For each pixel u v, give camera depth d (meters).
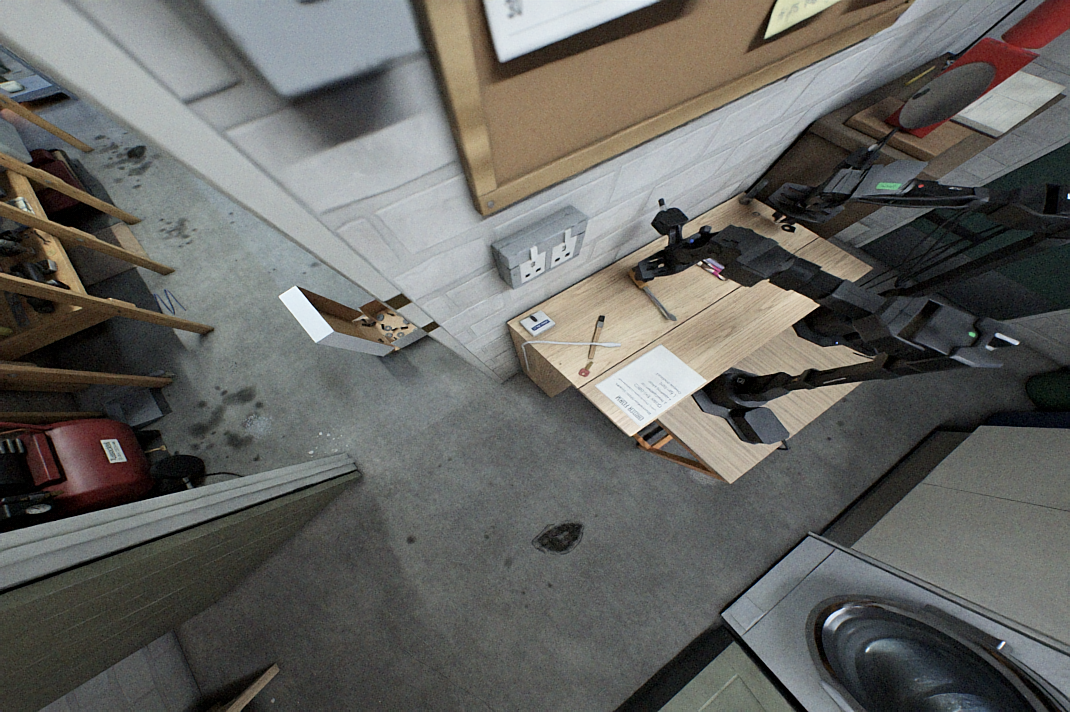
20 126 1.937
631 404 0.509
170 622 0.851
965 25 0.534
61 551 0.451
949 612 0.683
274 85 0.106
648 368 0.532
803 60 0.315
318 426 1.231
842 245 1.540
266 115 0.133
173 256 1.550
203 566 0.720
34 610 0.415
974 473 0.927
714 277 0.600
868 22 0.320
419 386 1.289
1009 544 0.727
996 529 0.768
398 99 0.154
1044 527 0.719
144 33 0.098
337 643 0.978
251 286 1.480
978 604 0.666
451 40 0.136
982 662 0.580
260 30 0.094
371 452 1.192
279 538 0.999
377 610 1.009
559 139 0.230
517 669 0.951
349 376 1.307
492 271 0.371
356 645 0.976
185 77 0.111
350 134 0.156
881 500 1.069
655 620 0.993
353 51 0.109
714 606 1.005
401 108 0.159
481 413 1.245
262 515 0.745
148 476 1.035
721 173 0.514
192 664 0.962
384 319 1.403
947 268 1.337
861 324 0.318
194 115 0.120
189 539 0.581
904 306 0.303
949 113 0.435
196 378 1.310
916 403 1.245
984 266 0.462
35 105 2.015
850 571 0.879
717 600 1.011
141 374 1.319
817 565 0.951
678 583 1.029
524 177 0.240
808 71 0.366
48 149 1.855
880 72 0.507
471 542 1.078
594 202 0.359
